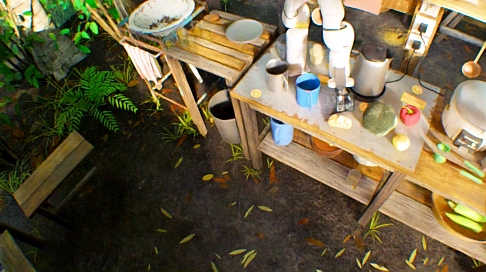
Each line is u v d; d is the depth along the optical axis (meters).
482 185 0.942
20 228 1.930
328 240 1.668
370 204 1.435
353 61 1.372
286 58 1.422
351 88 1.238
